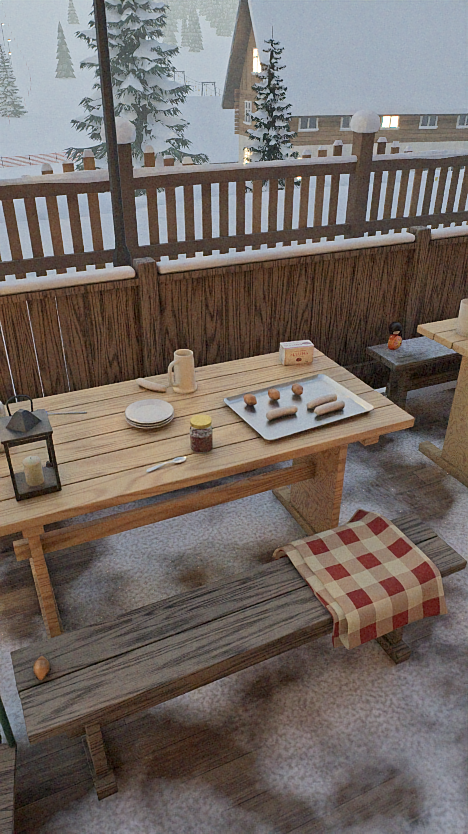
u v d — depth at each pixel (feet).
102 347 9.476
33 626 7.420
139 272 8.996
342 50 104.598
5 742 6.122
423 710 6.428
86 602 7.759
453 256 11.632
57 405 7.249
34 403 7.293
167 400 7.354
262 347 10.761
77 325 9.132
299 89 101.627
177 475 5.998
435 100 107.836
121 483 5.883
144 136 147.969
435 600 5.993
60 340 9.138
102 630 5.550
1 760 5.370
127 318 9.426
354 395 7.346
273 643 5.483
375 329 11.678
